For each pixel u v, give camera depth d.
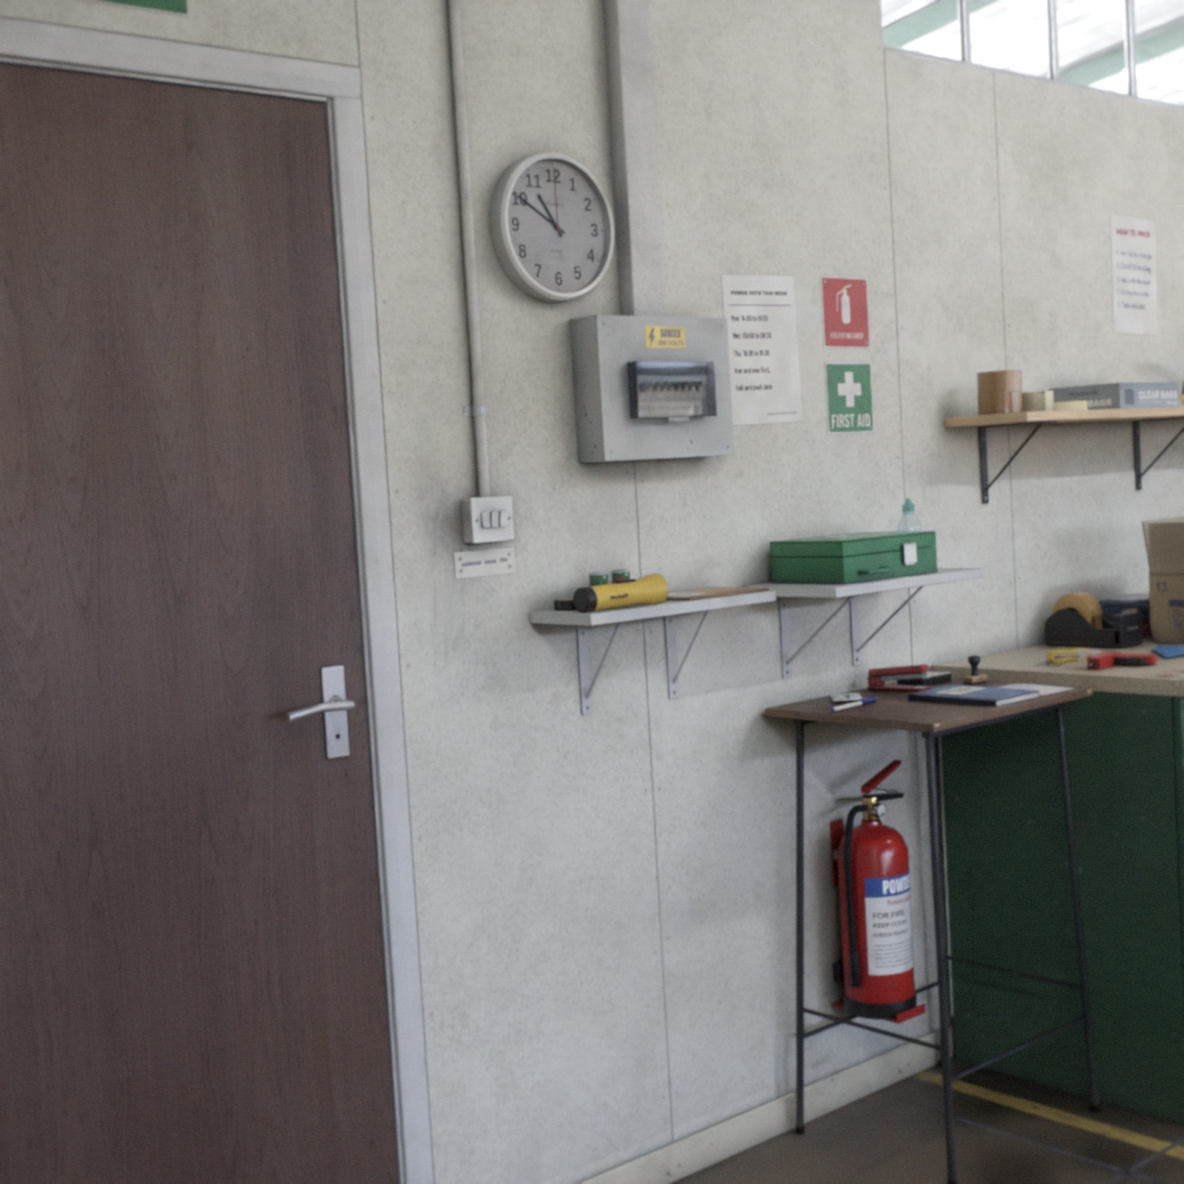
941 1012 3.007
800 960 3.275
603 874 2.999
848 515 3.437
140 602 2.417
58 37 2.310
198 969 2.485
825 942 3.404
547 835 2.911
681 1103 3.136
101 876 2.382
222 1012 2.513
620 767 3.024
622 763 3.027
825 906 3.403
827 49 3.377
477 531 2.762
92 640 2.369
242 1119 2.537
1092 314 4.030
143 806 2.424
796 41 3.315
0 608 2.281
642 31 2.985
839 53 3.402
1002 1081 3.520
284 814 2.580
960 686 3.312
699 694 3.156
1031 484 3.869
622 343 2.914
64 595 2.341
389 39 2.674
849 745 3.448
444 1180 2.772
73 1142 2.359
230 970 2.521
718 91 3.171
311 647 2.609
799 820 3.256
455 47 2.739
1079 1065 3.413
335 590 2.637
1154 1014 3.267
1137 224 4.158
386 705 2.685
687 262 3.122
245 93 2.534
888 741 3.532
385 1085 2.710
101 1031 2.385
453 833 2.776
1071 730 3.357
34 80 2.304
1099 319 4.051
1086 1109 3.344
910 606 3.576
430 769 2.743
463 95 2.747
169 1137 2.457
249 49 2.507
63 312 2.336
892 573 3.186
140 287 2.412
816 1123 3.353
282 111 2.564
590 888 2.979
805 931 3.363
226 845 2.514
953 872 3.621
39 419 2.314
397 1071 2.720
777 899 3.307
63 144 2.333
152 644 2.430
